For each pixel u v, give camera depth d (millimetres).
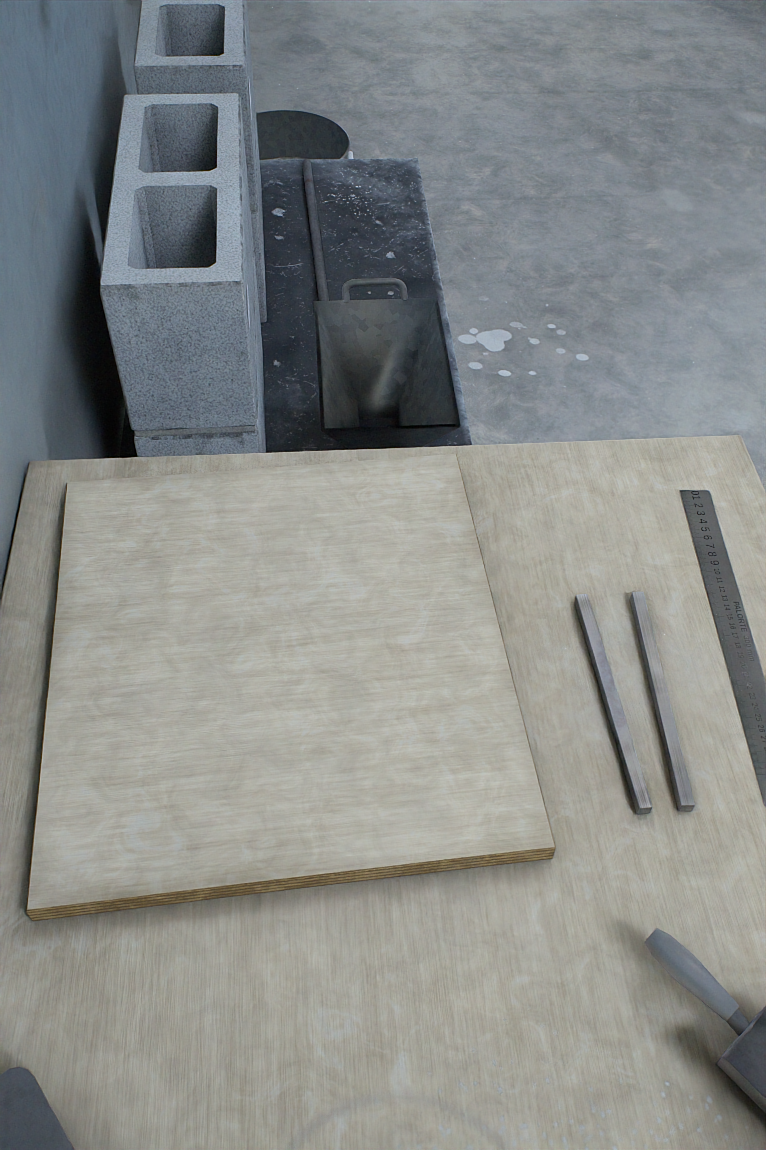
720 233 2338
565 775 772
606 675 819
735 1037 657
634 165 2520
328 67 2806
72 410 1184
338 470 946
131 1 1791
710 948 692
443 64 2836
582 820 749
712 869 728
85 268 1294
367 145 2548
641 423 1923
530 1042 651
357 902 705
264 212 1798
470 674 806
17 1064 636
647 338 2087
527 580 892
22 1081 596
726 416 1941
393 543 891
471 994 669
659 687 813
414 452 991
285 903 704
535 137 2595
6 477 916
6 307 943
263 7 3033
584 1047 650
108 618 831
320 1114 622
